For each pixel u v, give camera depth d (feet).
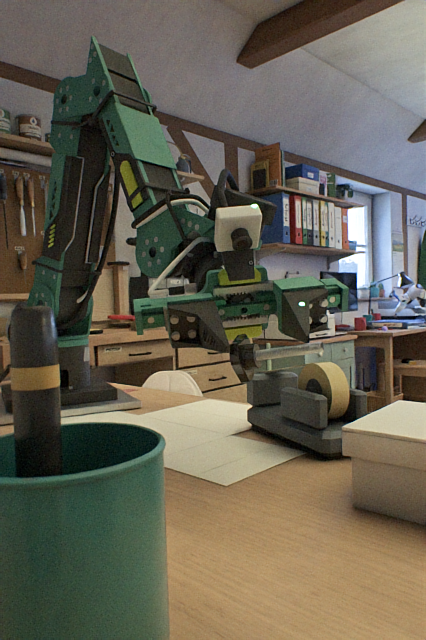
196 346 1.337
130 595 0.547
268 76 10.381
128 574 0.545
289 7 8.767
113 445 0.730
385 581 0.839
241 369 1.247
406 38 9.981
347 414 1.565
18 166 7.728
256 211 1.369
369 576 0.855
